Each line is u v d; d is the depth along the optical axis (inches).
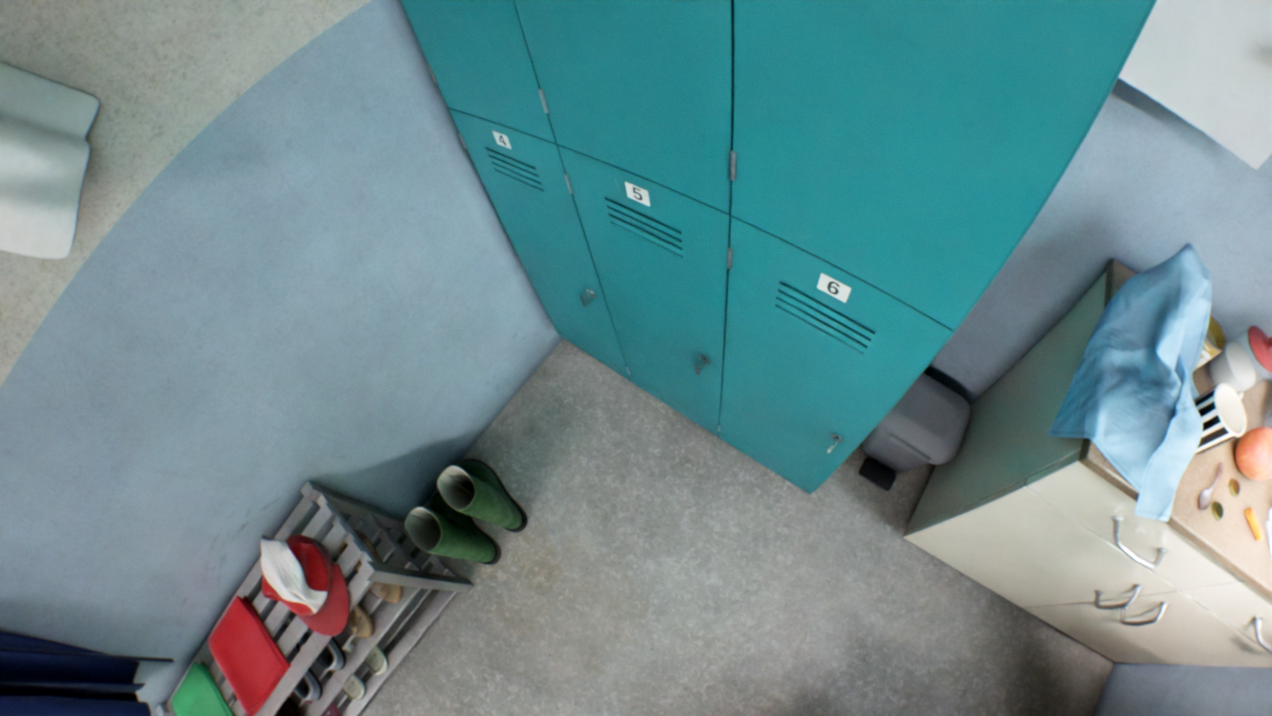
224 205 21.77
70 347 15.41
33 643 14.19
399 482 49.39
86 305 15.74
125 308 18.16
